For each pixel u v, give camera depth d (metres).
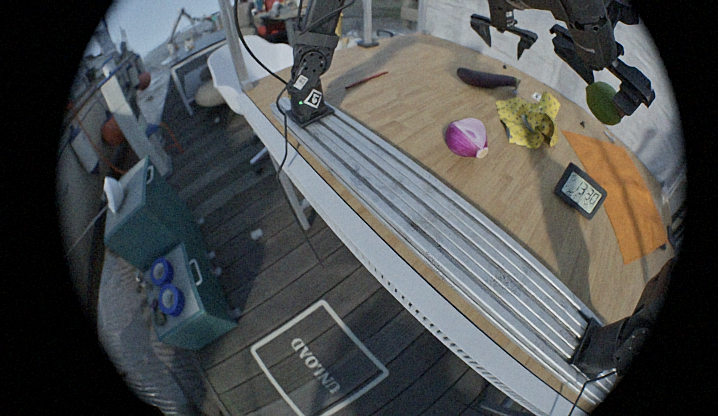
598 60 0.120
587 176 0.261
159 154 1.410
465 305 0.223
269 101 0.510
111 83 0.706
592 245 0.246
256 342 0.820
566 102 0.558
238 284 1.005
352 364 0.788
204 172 1.532
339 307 0.962
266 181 1.456
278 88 0.554
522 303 0.190
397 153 0.334
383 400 0.672
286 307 0.951
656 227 0.216
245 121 1.948
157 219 0.684
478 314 0.214
